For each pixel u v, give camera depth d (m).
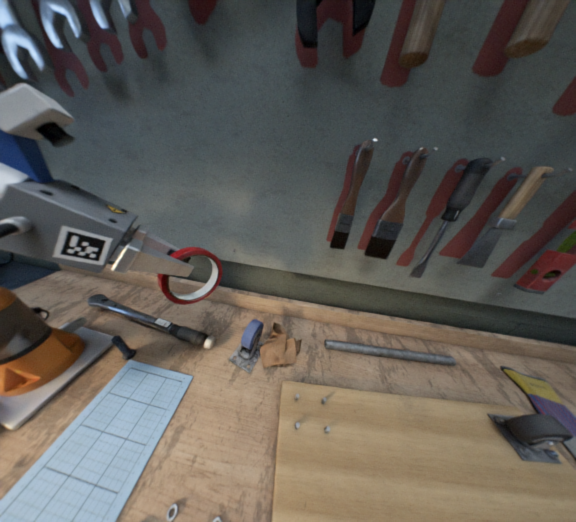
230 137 0.294
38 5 0.229
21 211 0.105
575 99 0.204
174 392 0.322
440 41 0.199
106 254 0.143
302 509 0.208
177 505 0.209
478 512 0.216
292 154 0.294
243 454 0.261
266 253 0.417
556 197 0.265
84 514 0.193
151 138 0.312
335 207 0.333
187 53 0.240
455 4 0.182
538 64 0.195
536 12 0.149
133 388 0.317
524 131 0.230
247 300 0.526
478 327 0.491
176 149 0.317
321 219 0.351
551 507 0.223
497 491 0.234
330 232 0.362
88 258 0.137
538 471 0.255
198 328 0.461
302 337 0.476
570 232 0.288
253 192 0.341
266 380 0.366
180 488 0.223
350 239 0.365
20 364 0.268
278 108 0.262
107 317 0.452
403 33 0.200
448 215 0.266
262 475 0.244
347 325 0.522
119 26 0.232
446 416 0.316
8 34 0.211
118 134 0.316
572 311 0.375
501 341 0.466
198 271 0.536
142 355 0.378
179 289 0.550
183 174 0.341
